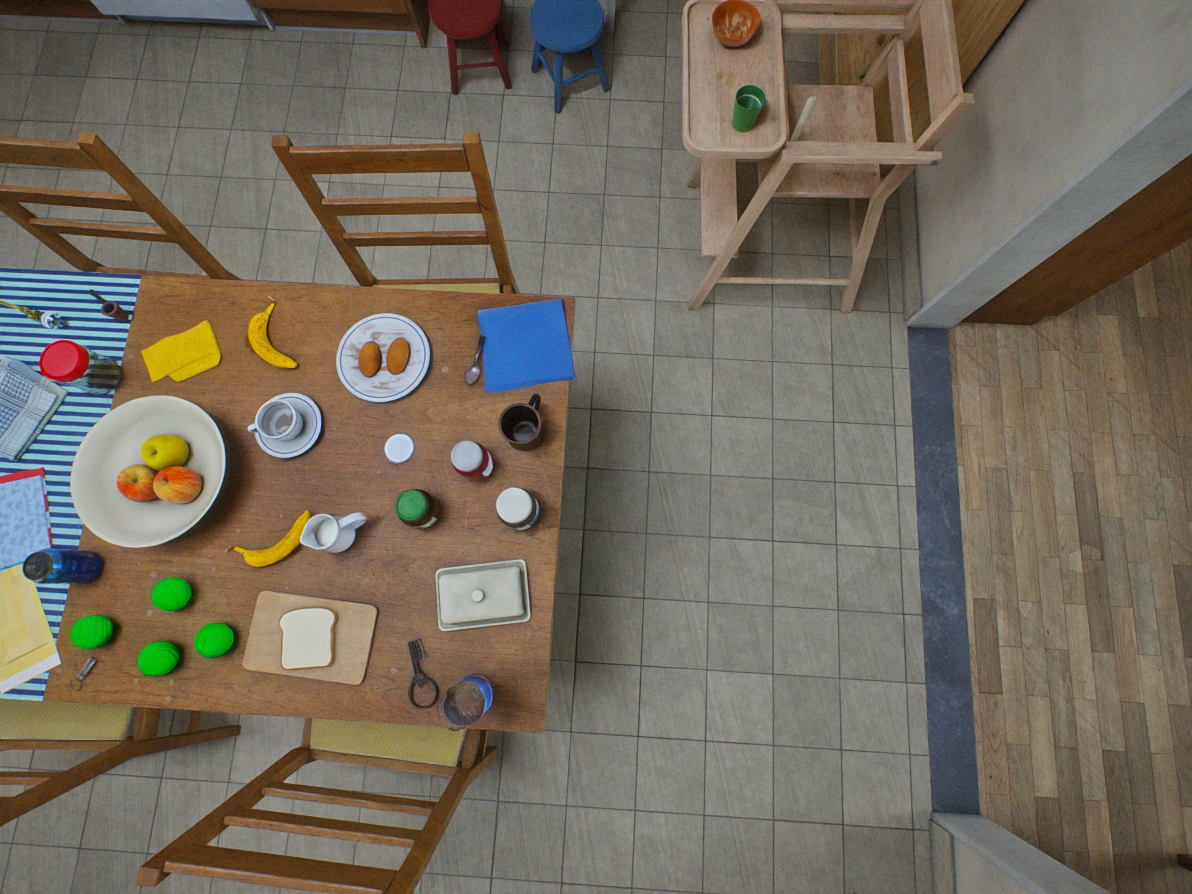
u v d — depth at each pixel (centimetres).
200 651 118.4
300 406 133.1
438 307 139.0
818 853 182.7
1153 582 198.2
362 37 245.9
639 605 198.3
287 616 122.5
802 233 225.7
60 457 132.4
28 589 126.1
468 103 238.9
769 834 183.9
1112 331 216.4
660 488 206.3
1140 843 182.4
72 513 129.8
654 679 193.5
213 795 187.7
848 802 185.5
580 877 182.0
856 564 200.4
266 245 226.8
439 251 225.6
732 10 150.2
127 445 128.8
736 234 178.0
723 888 181.0
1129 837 182.8
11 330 138.7
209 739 176.3
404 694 121.6
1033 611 196.7
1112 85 131.4
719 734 190.0
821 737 189.5
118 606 125.7
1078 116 140.7
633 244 225.4
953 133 194.0
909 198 218.6
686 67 148.8
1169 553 200.1
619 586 199.6
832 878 181.3
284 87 241.3
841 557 200.9
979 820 179.5
